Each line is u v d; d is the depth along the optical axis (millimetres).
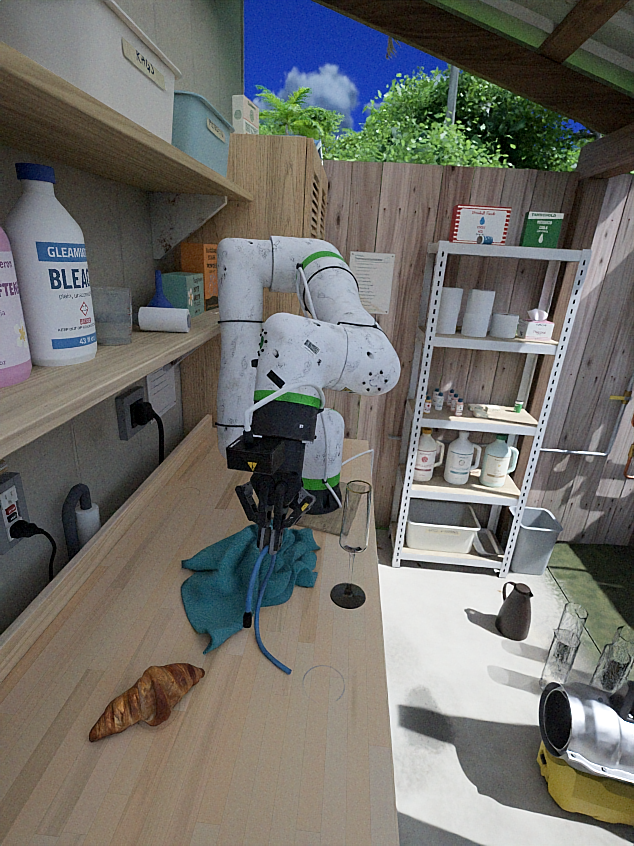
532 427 2023
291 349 642
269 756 581
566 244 2015
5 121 572
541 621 2060
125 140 637
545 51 1699
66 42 583
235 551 868
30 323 634
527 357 2201
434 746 1501
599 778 1279
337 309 802
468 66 1757
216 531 1035
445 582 2272
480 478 2286
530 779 1422
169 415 1525
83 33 580
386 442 2482
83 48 586
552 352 1897
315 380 660
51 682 660
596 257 2066
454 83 12016
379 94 30303
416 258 2128
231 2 1822
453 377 2320
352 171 2017
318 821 517
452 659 1834
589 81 1745
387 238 2106
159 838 494
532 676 1780
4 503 728
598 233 2030
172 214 1256
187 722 616
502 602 2161
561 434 2387
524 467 2367
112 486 1175
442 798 1357
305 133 35130
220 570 833
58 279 628
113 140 641
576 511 2543
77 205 933
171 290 1127
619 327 2169
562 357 1899
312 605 835
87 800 524
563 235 2043
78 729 599
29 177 597
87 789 534
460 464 2216
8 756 563
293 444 654
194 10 1455
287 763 574
